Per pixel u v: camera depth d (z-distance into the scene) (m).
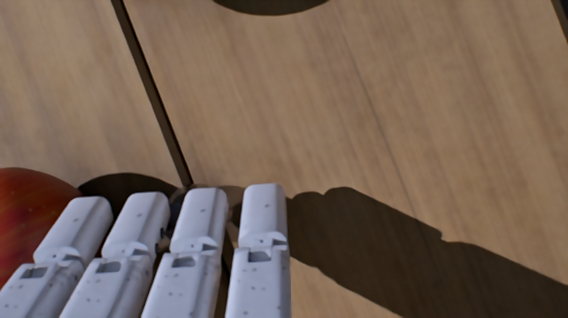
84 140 0.212
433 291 0.168
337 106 0.171
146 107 0.199
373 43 0.164
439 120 0.160
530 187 0.153
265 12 0.175
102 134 0.209
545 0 0.144
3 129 0.228
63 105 0.214
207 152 0.192
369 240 0.174
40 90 0.217
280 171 0.182
